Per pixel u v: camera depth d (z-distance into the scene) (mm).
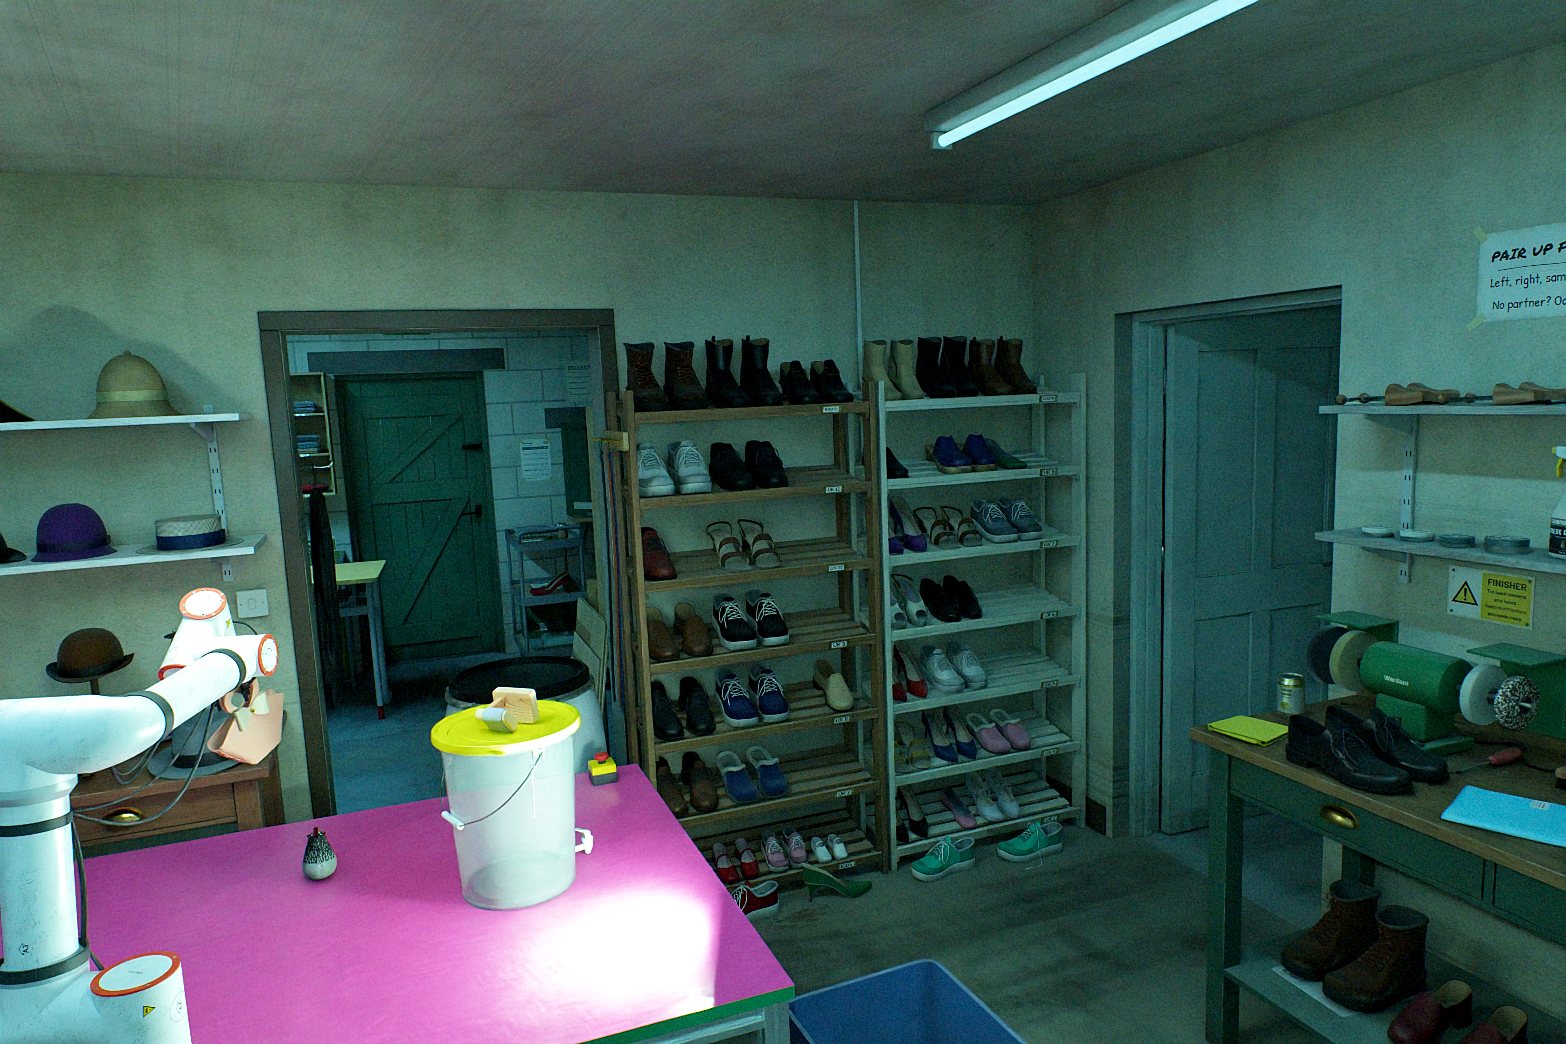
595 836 2542
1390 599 2765
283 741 3288
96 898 2322
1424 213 2581
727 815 3497
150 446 3058
